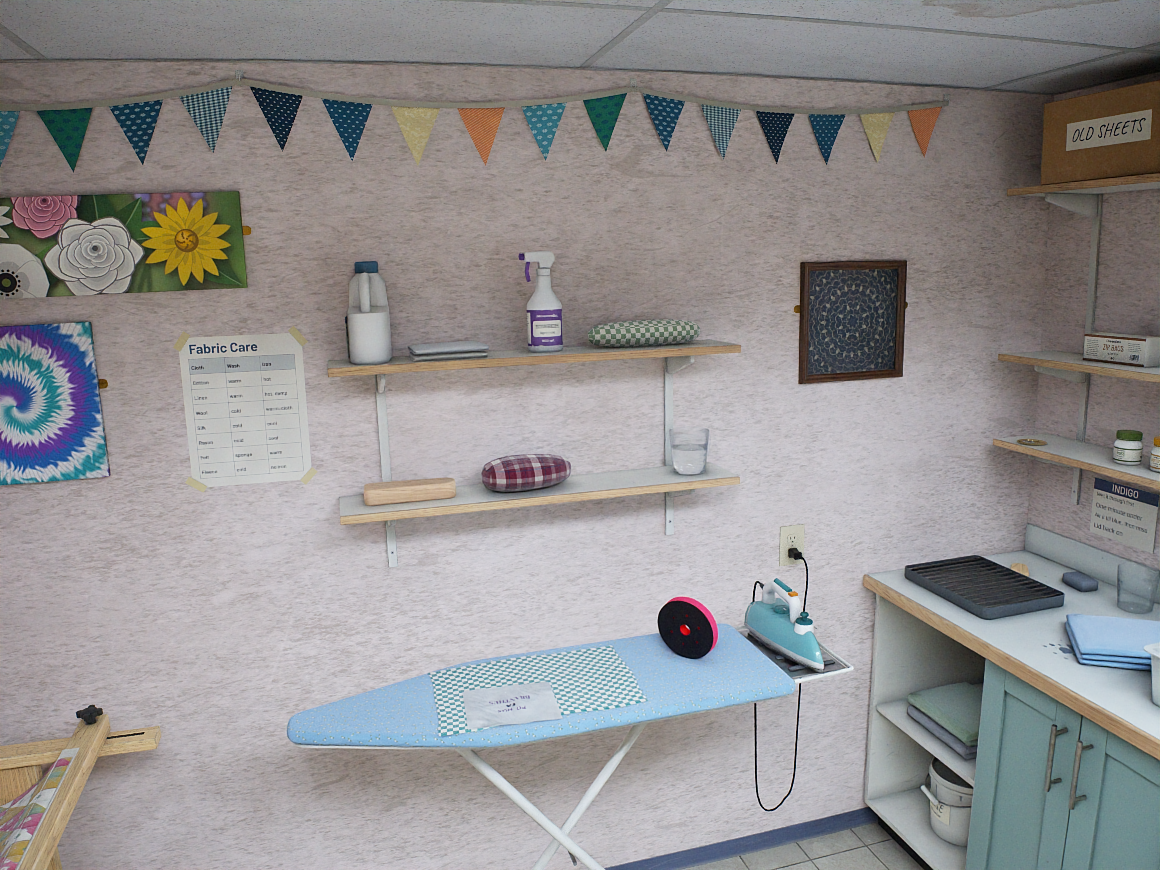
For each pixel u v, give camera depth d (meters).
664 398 2.311
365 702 1.898
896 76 2.248
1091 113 2.123
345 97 1.953
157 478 2.000
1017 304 2.587
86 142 1.833
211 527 2.054
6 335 1.839
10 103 1.778
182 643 2.083
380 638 2.220
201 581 2.070
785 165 2.296
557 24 1.704
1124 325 2.335
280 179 1.959
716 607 2.480
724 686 1.928
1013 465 2.692
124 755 2.090
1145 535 2.311
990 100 2.436
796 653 2.041
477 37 1.782
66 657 2.012
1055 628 2.153
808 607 2.569
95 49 1.721
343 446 2.107
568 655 2.106
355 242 2.030
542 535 2.293
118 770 2.093
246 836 2.215
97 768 2.077
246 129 1.920
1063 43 1.882
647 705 1.856
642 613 2.417
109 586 2.012
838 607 2.600
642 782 2.519
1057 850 1.925
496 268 2.133
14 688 1.990
